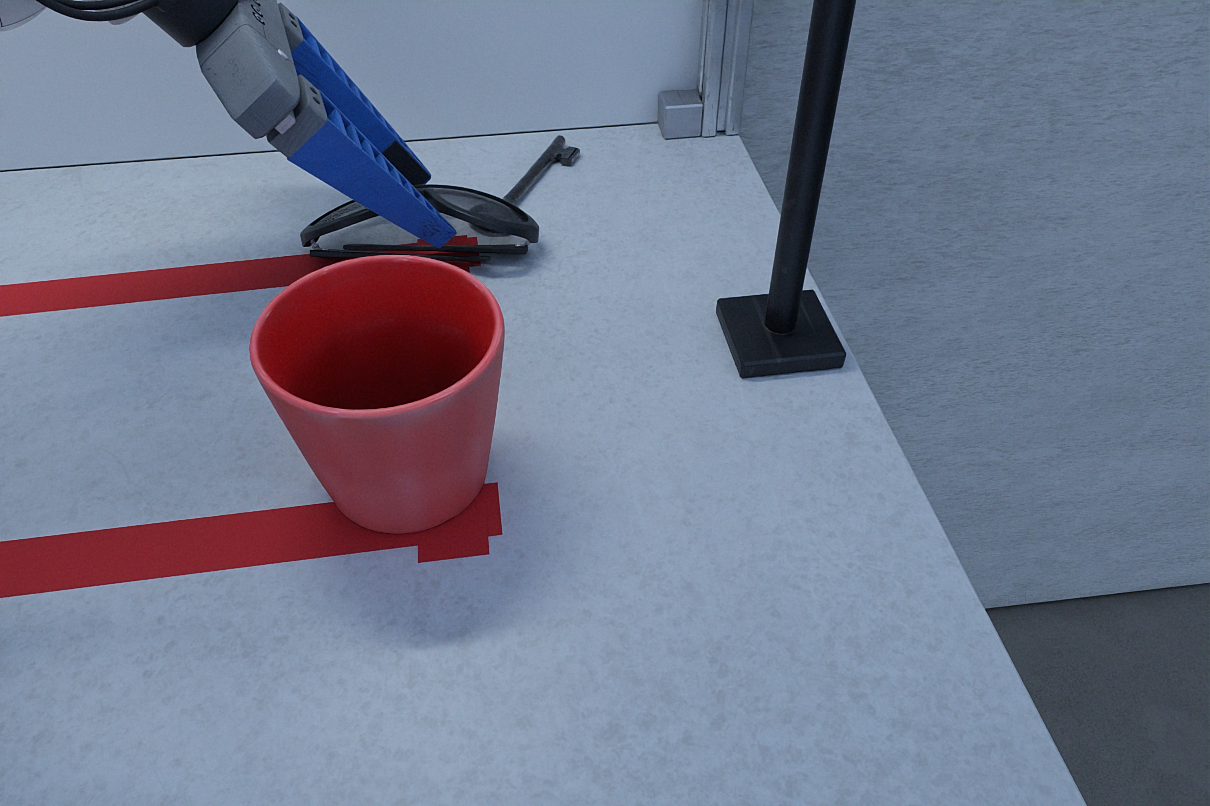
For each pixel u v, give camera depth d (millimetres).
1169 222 933
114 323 543
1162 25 780
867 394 500
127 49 623
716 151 689
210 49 446
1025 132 837
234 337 534
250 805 341
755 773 350
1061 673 1364
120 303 556
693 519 438
